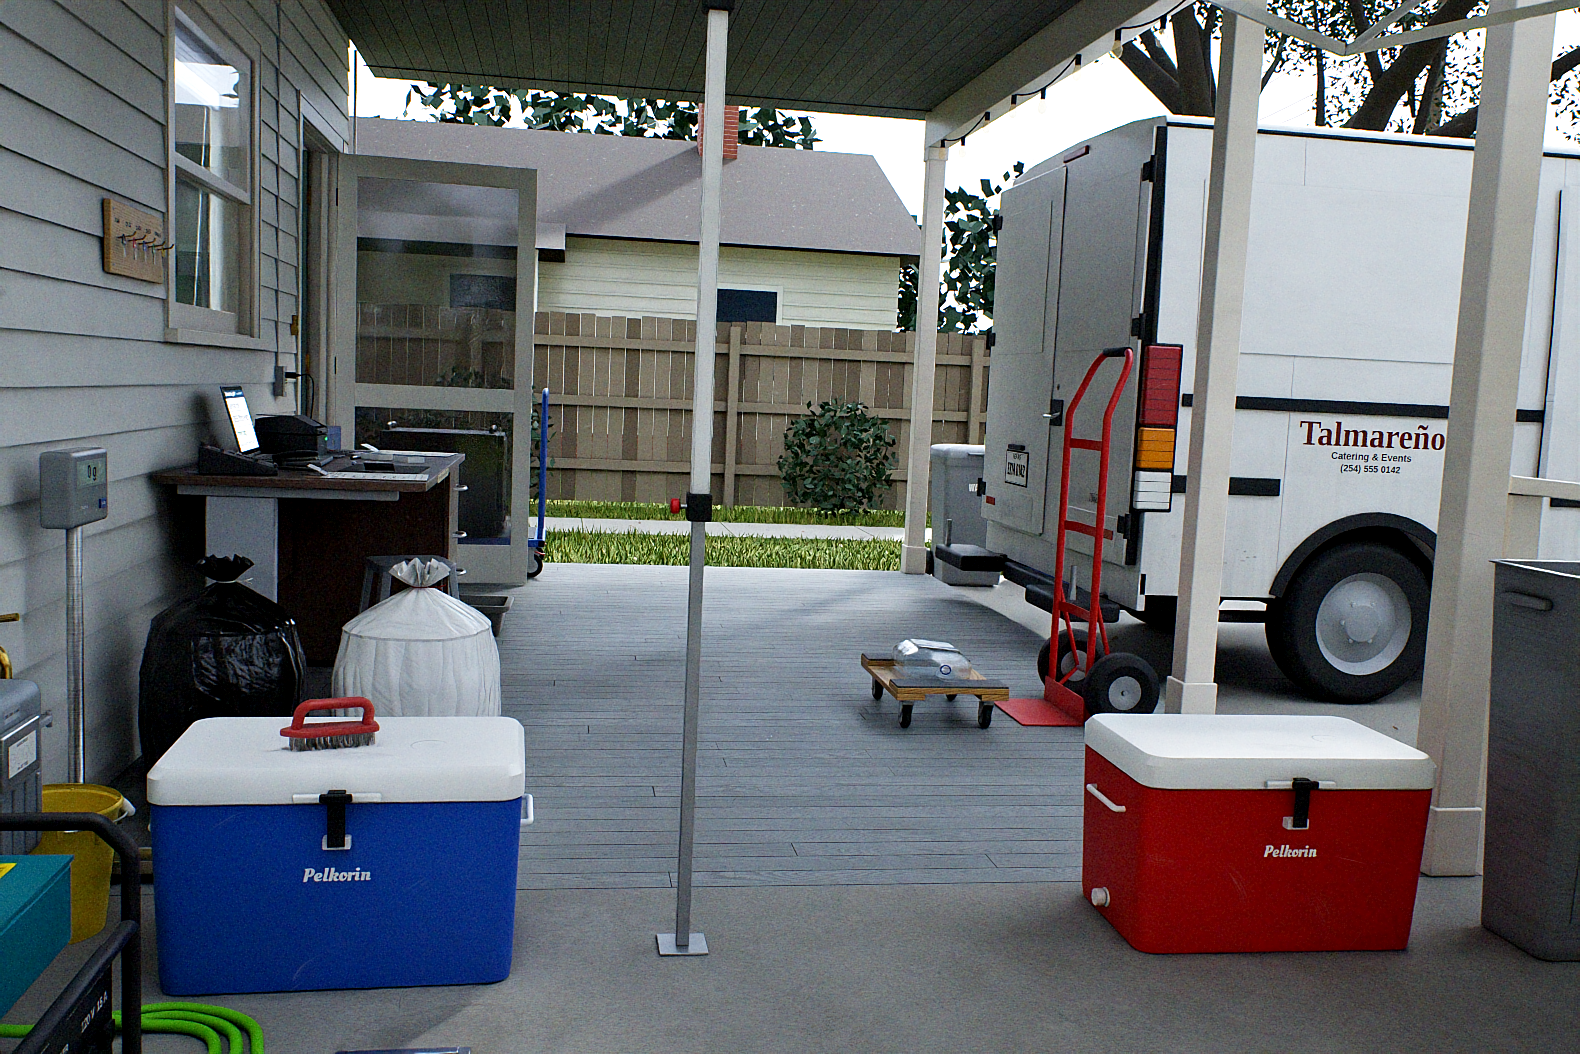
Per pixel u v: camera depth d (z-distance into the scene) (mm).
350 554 4703
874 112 7749
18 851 2214
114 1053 2052
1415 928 2790
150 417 3590
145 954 2398
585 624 5804
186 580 3972
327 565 4695
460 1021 2203
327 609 4712
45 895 1629
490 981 2339
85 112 3050
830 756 3894
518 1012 2243
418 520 4726
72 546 2811
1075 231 6005
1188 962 2568
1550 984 2543
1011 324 6835
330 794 2208
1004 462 6897
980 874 2989
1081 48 5374
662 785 3541
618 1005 2285
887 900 2812
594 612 6112
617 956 2479
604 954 2485
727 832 3193
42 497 2704
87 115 3062
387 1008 2236
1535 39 2924
